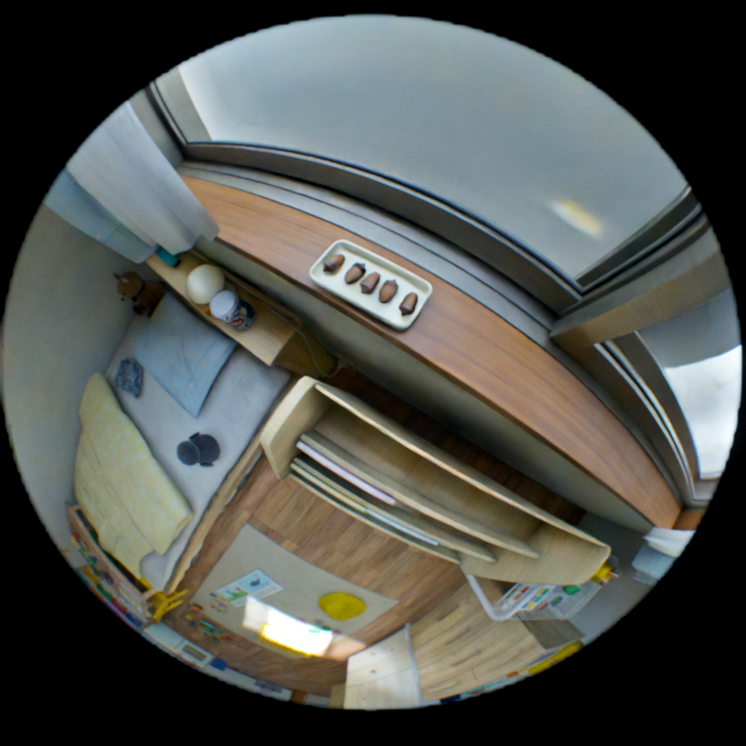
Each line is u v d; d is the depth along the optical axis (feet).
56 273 1.189
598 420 0.734
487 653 1.152
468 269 0.828
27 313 0.804
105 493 2.169
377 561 3.289
